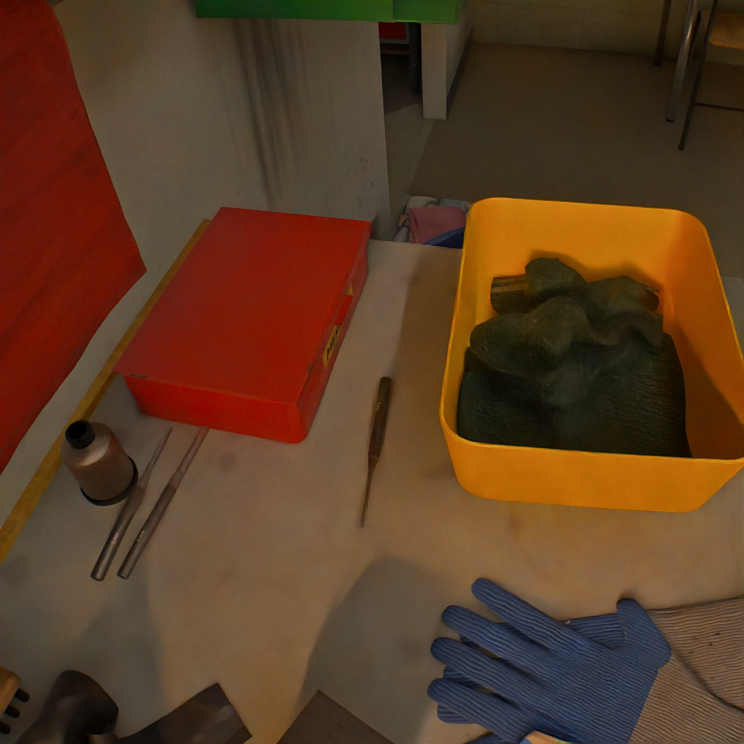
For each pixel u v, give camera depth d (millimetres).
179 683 416
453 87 2951
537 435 559
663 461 446
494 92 3039
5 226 277
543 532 507
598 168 2540
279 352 568
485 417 577
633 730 383
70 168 318
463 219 1633
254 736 390
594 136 2726
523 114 2874
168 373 549
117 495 523
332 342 623
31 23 277
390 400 612
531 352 628
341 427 589
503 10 3367
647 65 3273
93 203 338
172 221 757
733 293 712
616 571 479
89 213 337
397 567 487
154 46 675
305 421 565
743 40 2409
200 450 569
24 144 284
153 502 528
